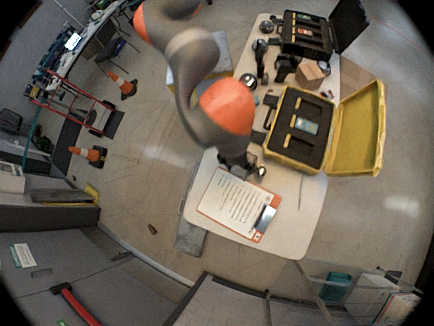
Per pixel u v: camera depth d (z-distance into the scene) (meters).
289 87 0.656
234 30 1.793
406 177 1.024
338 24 0.575
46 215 1.019
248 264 1.309
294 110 0.635
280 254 0.628
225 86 0.302
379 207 1.089
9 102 1.937
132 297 0.927
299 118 0.617
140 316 0.772
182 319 0.699
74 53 1.543
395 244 0.943
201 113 0.325
